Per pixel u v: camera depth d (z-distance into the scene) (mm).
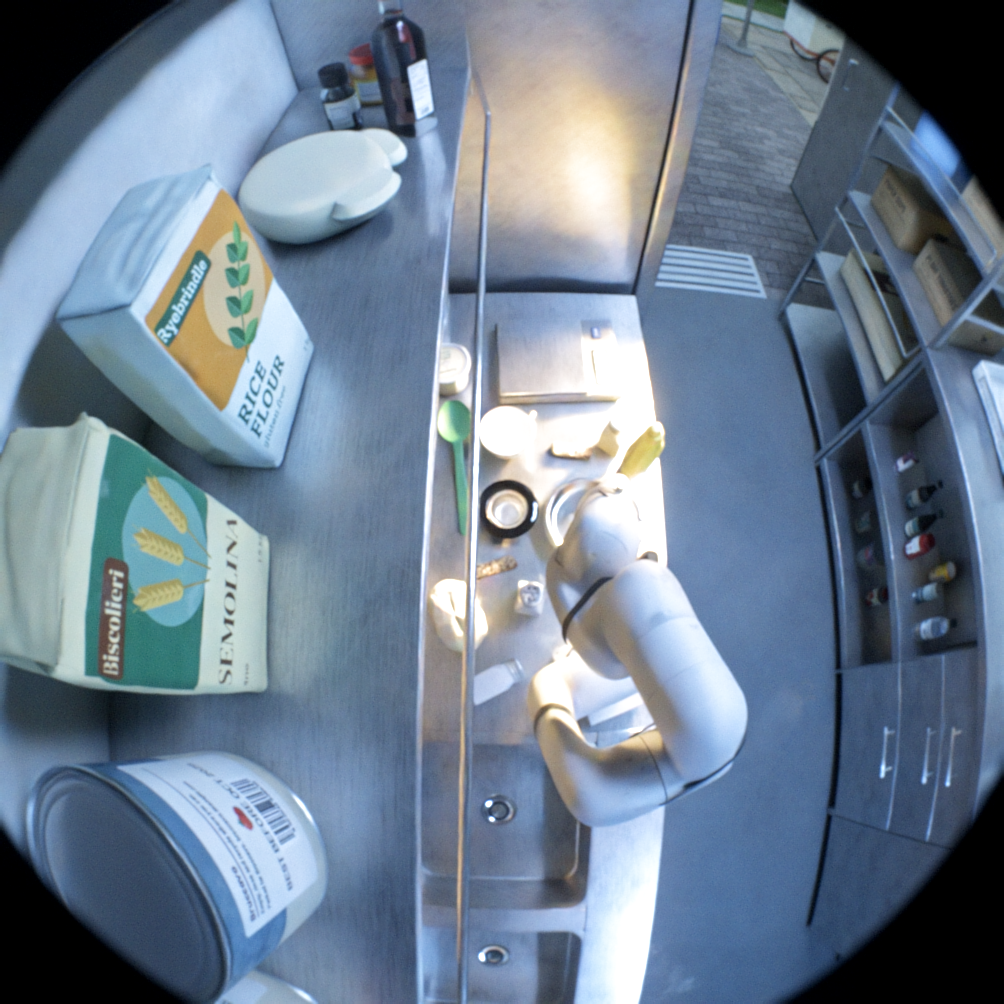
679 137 720
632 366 1068
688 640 416
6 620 145
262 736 321
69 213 255
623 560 524
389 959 260
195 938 148
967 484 930
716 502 1888
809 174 2187
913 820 911
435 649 909
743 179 2529
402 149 458
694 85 604
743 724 372
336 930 269
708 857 1456
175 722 325
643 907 719
